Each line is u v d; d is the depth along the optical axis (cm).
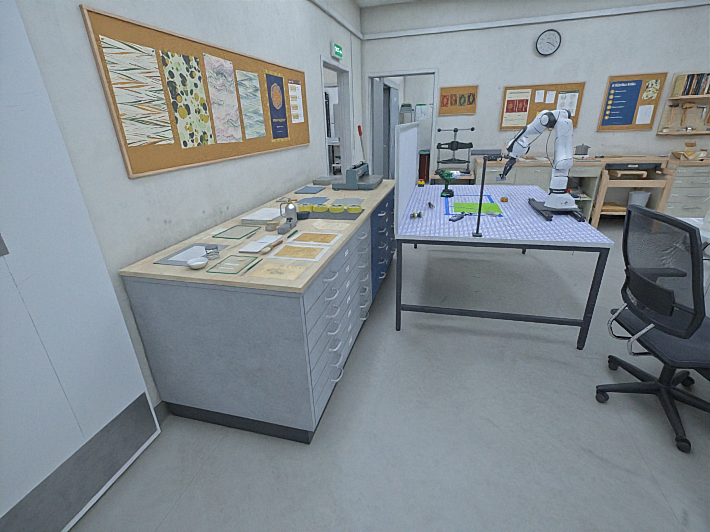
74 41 136.6
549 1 448.3
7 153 112.6
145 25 164.2
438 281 341.8
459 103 516.0
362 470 160.6
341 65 439.4
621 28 440.3
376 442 174.1
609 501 145.0
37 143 120.4
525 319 237.4
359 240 227.0
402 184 262.6
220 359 164.8
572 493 148.3
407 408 193.7
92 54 143.4
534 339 249.2
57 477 134.6
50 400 130.1
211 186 218.9
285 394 162.2
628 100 463.9
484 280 340.6
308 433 171.3
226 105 225.8
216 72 214.5
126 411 161.9
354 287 222.9
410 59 512.4
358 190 320.5
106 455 153.8
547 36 459.8
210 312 155.0
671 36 431.4
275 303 143.5
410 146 310.1
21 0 119.8
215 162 221.0
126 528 141.4
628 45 444.5
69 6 134.2
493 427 180.3
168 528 140.7
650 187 471.0
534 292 314.5
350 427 183.1
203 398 179.1
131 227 166.0
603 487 150.3
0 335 114.2
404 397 201.4
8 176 113.3
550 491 149.3
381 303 304.7
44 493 130.6
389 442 173.9
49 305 127.4
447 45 494.1
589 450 166.7
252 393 167.9
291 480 157.3
